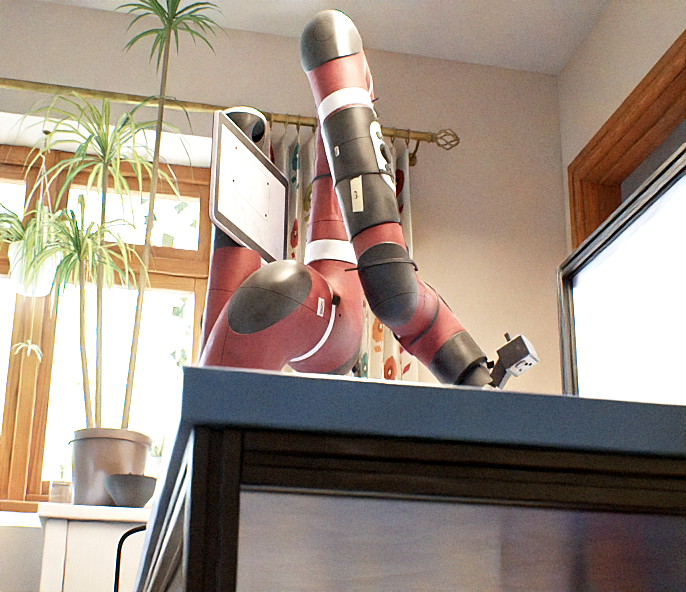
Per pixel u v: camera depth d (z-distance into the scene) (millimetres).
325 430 723
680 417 781
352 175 1631
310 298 1593
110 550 2287
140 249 3308
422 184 3359
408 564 1368
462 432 741
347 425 725
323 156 1856
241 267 1631
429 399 743
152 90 3250
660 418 777
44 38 3222
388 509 1001
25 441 3044
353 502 970
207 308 1623
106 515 2292
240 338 1539
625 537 1136
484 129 3469
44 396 3112
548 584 1554
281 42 3398
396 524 1079
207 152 3330
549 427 756
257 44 3377
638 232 2134
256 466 713
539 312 3317
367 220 1609
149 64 3274
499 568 1392
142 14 3055
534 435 752
